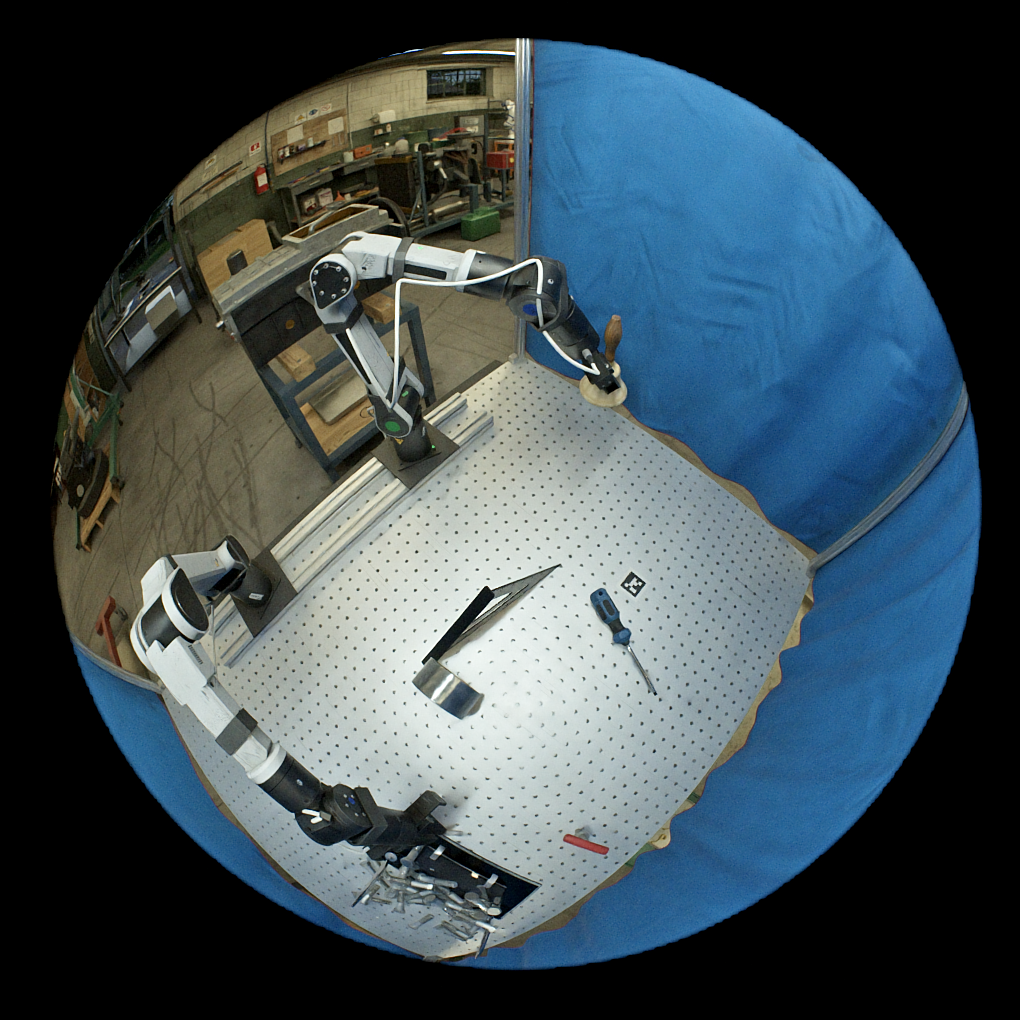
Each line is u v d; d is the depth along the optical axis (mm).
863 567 480
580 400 872
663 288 582
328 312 447
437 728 543
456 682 498
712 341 580
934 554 258
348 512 730
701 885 236
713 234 427
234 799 414
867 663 316
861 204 159
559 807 476
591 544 701
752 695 550
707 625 622
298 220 3002
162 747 361
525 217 607
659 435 1799
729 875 218
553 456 794
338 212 1016
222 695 249
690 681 574
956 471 224
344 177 3293
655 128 330
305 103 1621
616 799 479
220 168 1665
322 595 646
